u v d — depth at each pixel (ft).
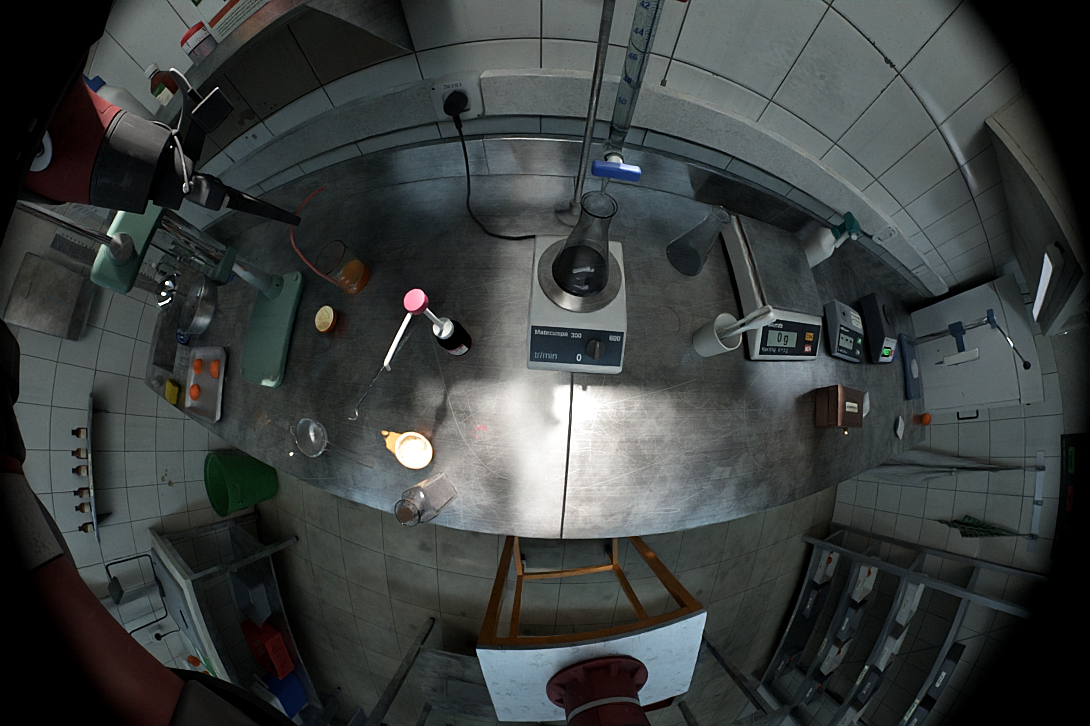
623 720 0.497
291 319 1.418
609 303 1.236
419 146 1.352
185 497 1.805
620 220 1.577
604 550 3.686
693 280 1.496
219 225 1.449
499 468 1.288
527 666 0.947
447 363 1.393
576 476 1.279
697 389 1.362
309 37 0.409
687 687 0.818
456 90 0.935
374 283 1.495
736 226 1.386
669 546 3.720
